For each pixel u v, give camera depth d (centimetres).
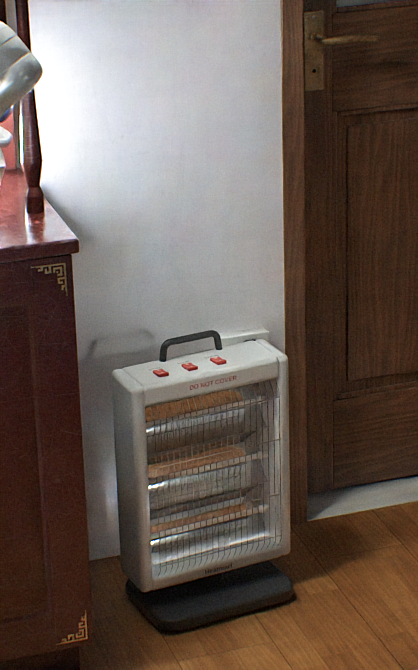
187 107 355.9
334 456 406.4
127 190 358.0
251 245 370.3
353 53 374.4
